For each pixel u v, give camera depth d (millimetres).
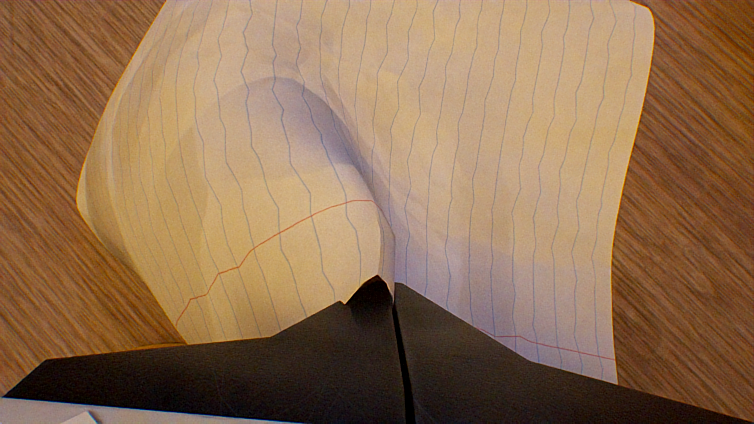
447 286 134
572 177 160
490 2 161
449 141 157
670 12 220
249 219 100
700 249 205
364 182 99
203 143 113
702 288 203
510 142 159
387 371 52
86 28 221
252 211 100
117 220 152
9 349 202
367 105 150
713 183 209
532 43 160
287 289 91
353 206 92
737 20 219
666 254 205
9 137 214
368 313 74
